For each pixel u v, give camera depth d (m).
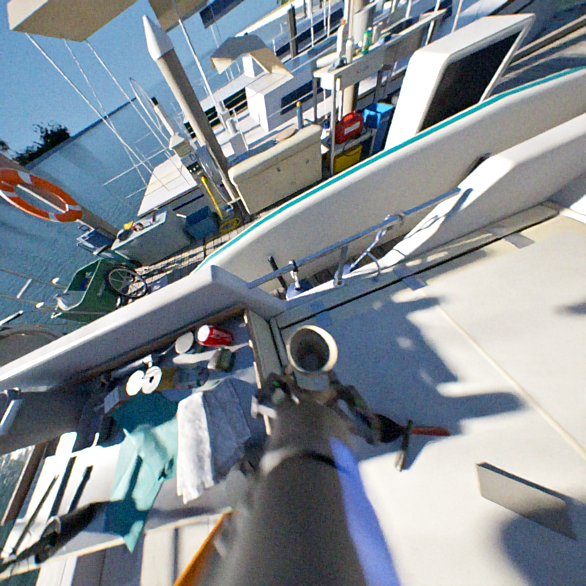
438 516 0.369
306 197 0.810
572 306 0.460
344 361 0.567
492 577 0.319
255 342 0.485
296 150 1.795
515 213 0.629
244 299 0.528
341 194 0.813
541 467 0.358
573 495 0.333
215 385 0.440
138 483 0.409
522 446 0.378
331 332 0.625
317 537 0.056
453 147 0.783
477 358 0.469
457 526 0.356
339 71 1.372
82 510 0.403
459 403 0.439
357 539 0.058
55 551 0.350
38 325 1.383
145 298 0.443
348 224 1.001
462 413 0.429
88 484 0.448
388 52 1.473
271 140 1.884
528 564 0.314
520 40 0.950
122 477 0.427
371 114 1.855
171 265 2.362
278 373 0.578
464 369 0.466
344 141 1.919
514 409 0.406
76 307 1.562
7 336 1.172
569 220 0.560
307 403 0.129
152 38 1.307
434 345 0.512
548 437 0.373
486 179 0.430
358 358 0.558
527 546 0.323
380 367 0.528
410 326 0.555
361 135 1.867
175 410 0.468
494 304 0.514
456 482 0.382
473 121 0.719
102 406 0.542
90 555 0.987
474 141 0.789
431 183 0.931
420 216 1.170
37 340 1.377
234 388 0.449
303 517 0.061
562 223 0.562
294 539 0.056
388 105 1.784
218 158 2.068
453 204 0.495
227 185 2.279
